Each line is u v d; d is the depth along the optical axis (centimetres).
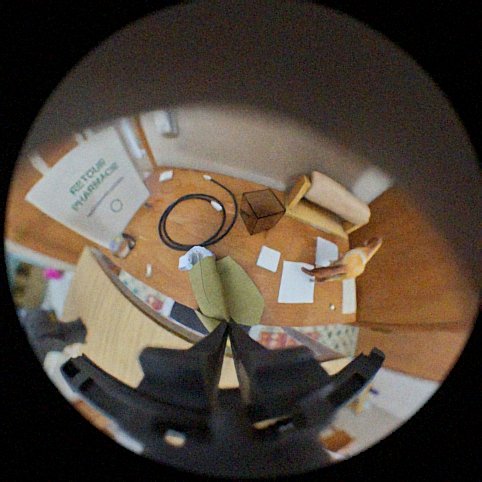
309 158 24.4
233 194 32.2
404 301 8.3
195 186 31.4
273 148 25.1
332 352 15.7
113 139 8.1
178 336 12.1
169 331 12.0
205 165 34.5
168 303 65.4
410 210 10.7
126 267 16.7
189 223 25.1
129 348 7.3
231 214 28.5
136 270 17.2
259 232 27.5
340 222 35.1
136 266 17.6
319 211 34.7
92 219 10.2
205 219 26.4
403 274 11.1
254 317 16.6
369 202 26.9
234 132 22.8
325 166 24.6
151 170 149.4
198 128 22.1
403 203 12.9
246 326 61.7
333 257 28.1
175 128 20.9
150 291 76.0
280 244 26.9
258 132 21.9
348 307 21.0
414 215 9.5
